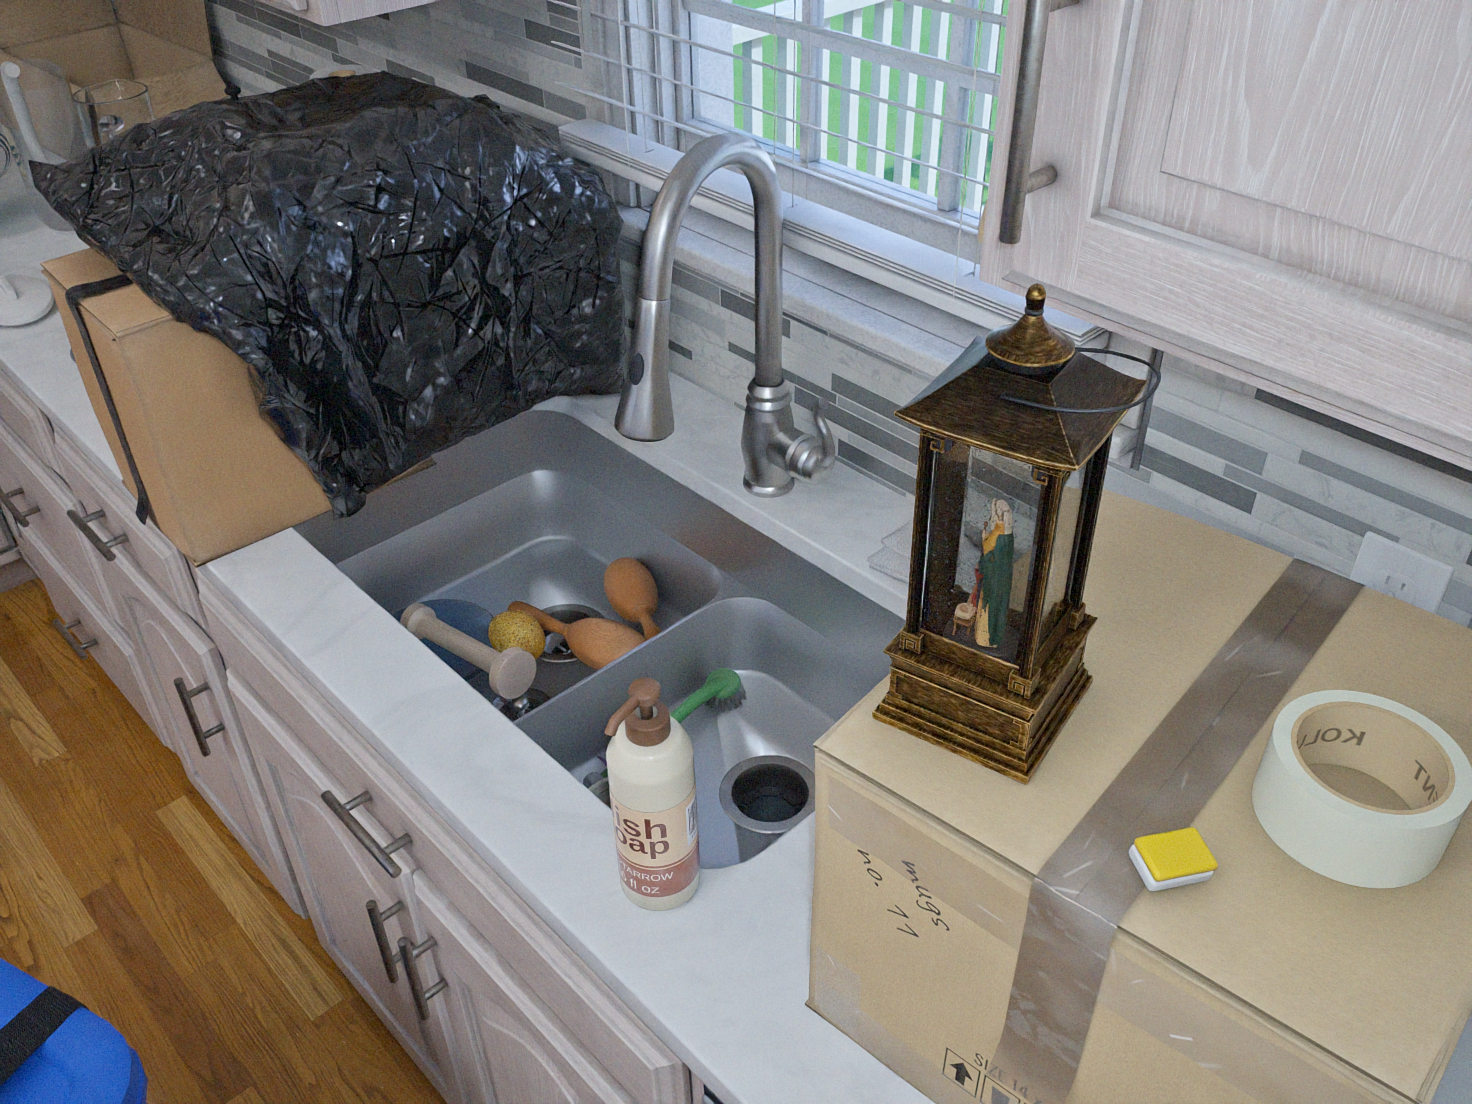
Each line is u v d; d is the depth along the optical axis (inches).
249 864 85.47
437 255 51.40
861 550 53.39
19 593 109.14
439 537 64.98
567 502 68.39
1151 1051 26.78
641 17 57.11
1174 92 25.24
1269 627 32.82
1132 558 35.21
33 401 66.48
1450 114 21.65
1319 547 42.09
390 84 53.91
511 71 64.71
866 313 52.73
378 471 55.57
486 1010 52.37
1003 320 44.51
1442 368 23.56
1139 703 30.69
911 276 46.83
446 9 66.66
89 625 88.23
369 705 46.47
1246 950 25.15
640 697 34.53
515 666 57.32
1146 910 25.94
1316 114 23.29
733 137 45.42
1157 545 35.67
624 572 63.22
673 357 65.04
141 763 93.02
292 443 49.59
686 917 38.85
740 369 61.29
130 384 48.46
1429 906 25.91
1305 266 25.04
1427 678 31.19
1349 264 24.33
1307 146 23.66
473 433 58.46
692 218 60.92
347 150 48.82
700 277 60.50
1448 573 38.93
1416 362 23.86
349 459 52.38
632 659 55.97
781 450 54.35
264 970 78.88
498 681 56.78
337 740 50.54
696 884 39.29
